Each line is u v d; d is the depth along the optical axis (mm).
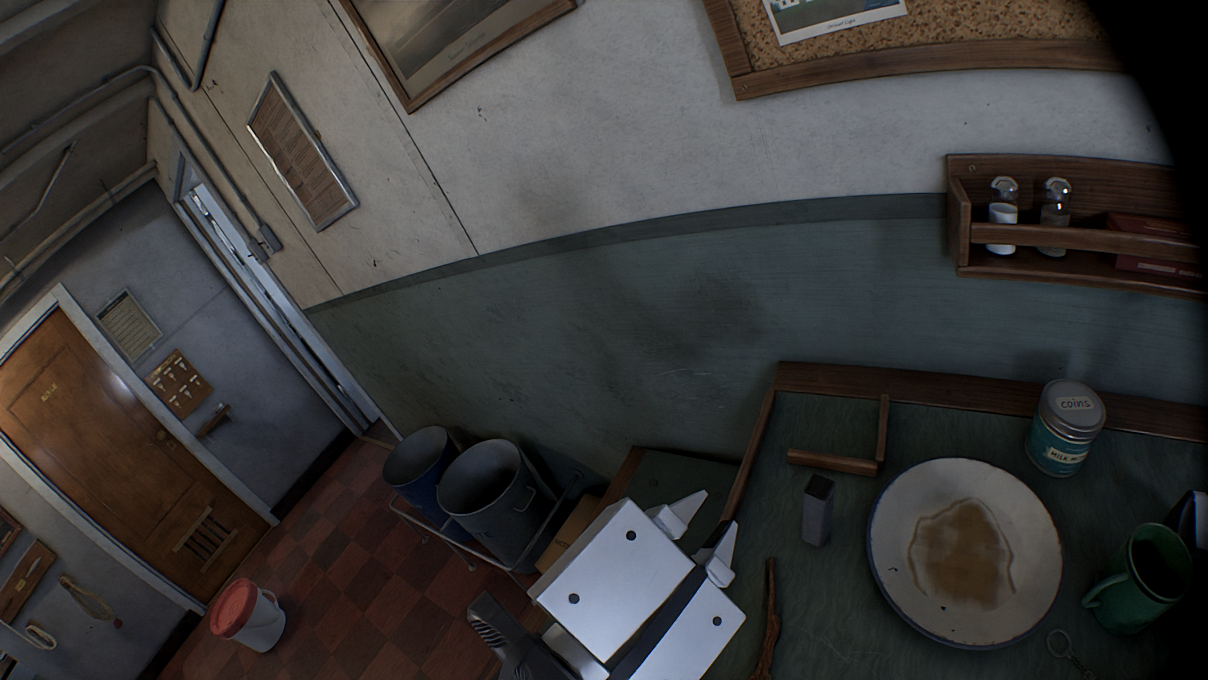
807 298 555
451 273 1015
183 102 1074
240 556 2501
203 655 1979
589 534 264
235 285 2239
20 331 1403
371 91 703
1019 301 332
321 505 2541
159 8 741
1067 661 183
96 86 847
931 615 298
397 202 929
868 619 343
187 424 2178
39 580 1509
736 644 403
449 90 628
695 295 681
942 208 341
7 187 787
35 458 1549
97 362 1781
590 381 1025
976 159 273
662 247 652
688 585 242
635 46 433
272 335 2453
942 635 275
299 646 1725
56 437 1637
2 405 1388
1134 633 137
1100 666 154
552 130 598
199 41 795
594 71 488
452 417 1689
